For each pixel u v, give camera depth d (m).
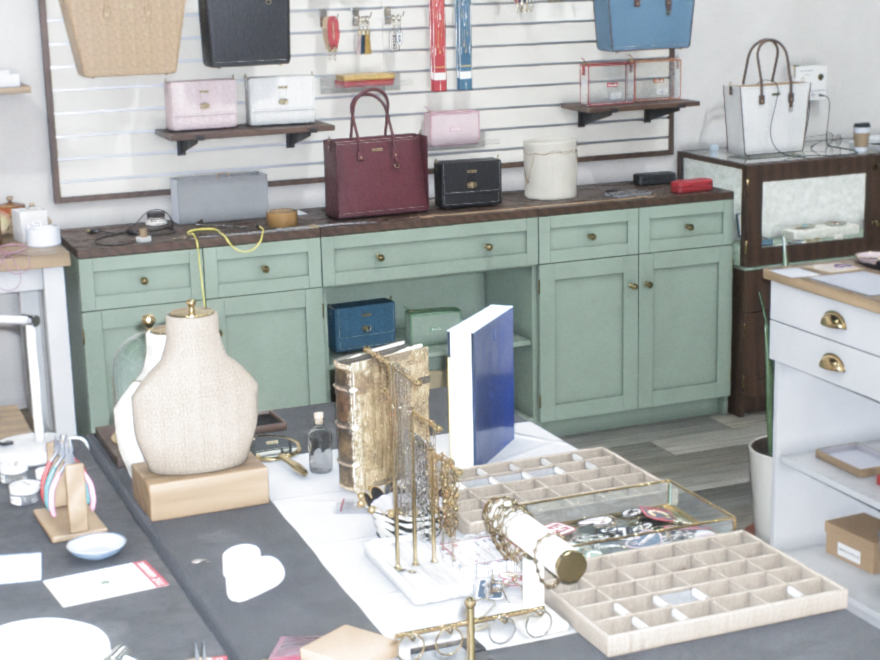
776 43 6.048
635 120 6.150
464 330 2.631
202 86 5.310
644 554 2.196
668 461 5.548
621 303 5.790
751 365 5.989
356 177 5.450
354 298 5.852
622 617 1.991
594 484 2.507
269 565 2.175
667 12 5.787
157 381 2.443
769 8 6.281
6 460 2.729
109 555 2.291
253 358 5.295
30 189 5.337
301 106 5.444
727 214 5.875
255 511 2.490
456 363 2.616
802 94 6.052
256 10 5.215
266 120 5.421
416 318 5.631
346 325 5.544
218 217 5.466
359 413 2.534
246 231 5.263
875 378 3.886
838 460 4.241
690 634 1.976
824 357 4.045
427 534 2.339
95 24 5.020
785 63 6.360
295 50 5.568
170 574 2.242
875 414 4.464
